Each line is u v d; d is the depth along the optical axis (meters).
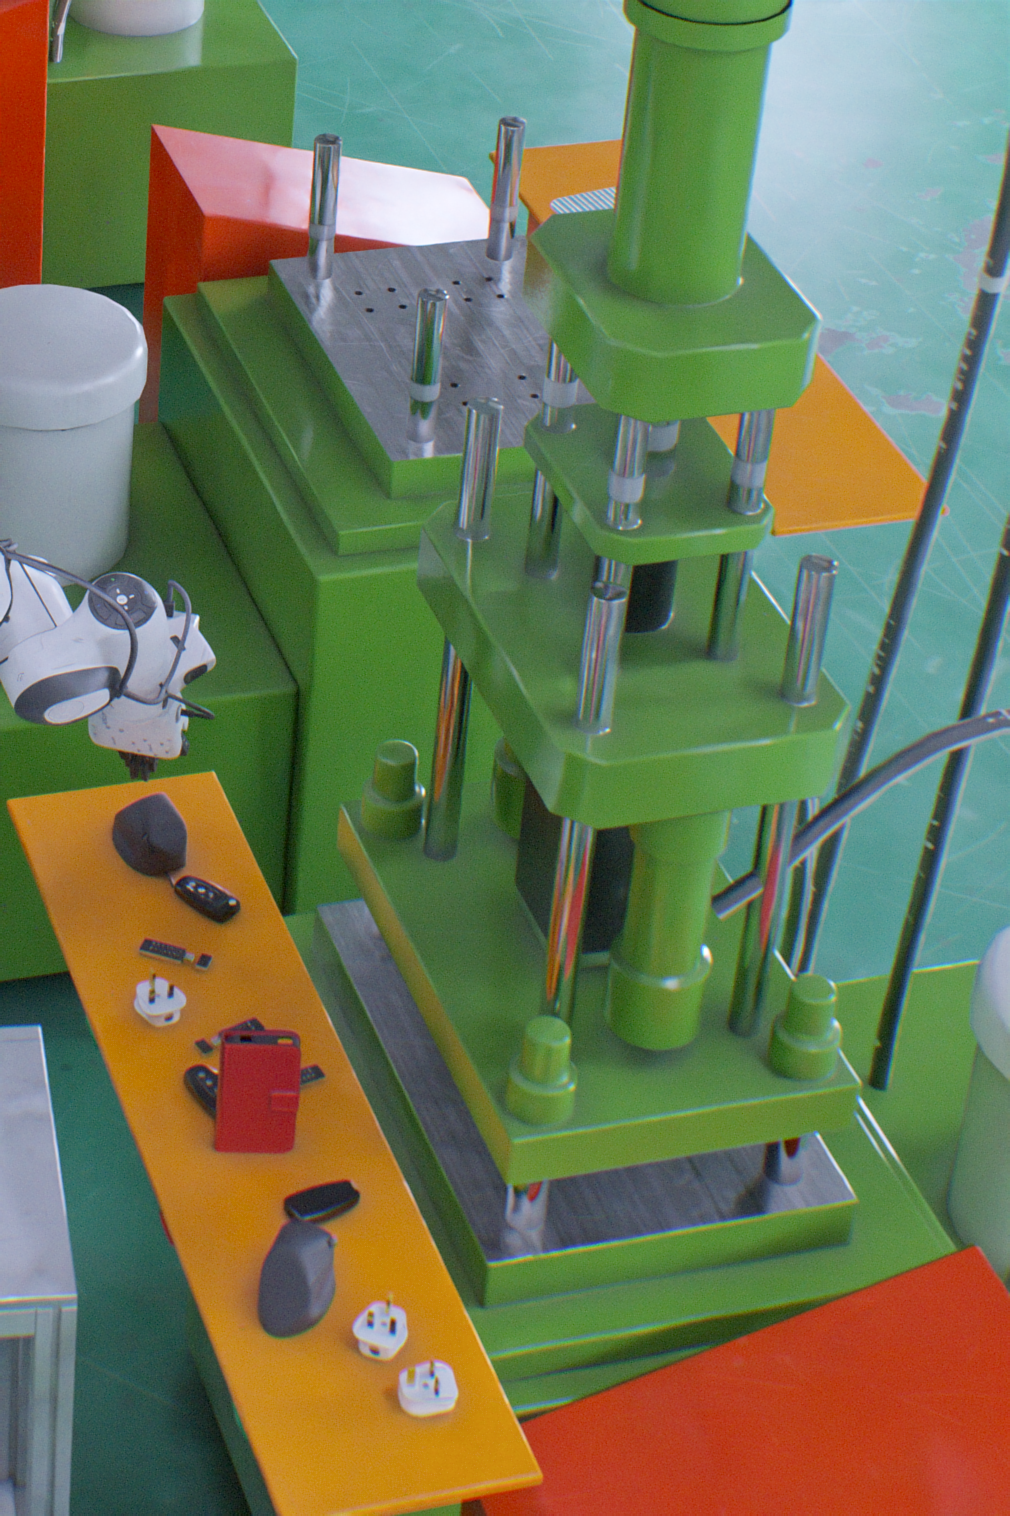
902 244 7.029
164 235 5.540
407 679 4.849
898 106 7.552
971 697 3.885
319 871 4.979
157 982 3.838
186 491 5.258
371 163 5.683
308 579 4.760
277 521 4.876
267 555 4.940
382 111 7.451
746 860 5.355
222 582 5.058
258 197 5.422
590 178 5.507
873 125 7.471
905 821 5.450
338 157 5.111
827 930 5.222
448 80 7.587
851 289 6.867
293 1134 3.634
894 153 7.364
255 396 5.064
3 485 4.957
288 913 5.020
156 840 4.001
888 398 6.522
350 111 7.446
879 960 5.168
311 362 5.094
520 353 5.044
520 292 5.194
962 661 5.817
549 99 7.525
